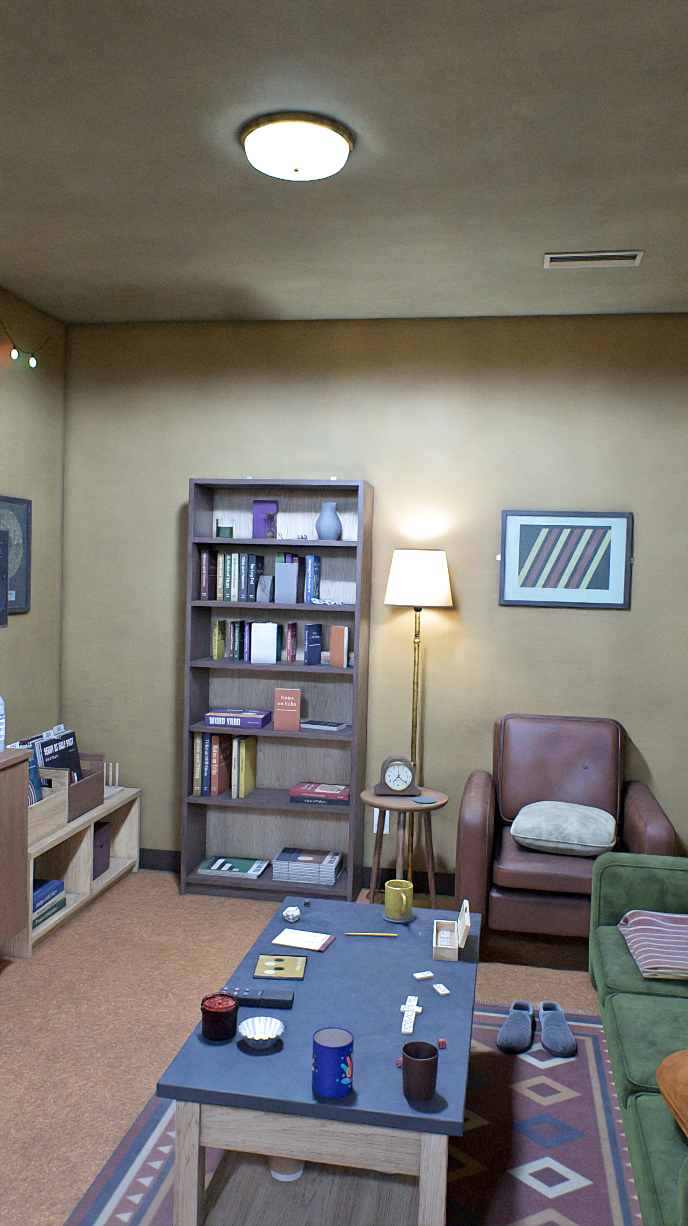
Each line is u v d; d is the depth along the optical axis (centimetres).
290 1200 202.0
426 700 433.4
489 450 424.3
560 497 419.6
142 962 352.1
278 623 438.0
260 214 307.9
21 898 338.6
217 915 401.5
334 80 222.2
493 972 351.8
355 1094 184.2
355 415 434.4
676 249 330.0
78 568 460.9
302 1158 185.9
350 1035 188.0
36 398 431.4
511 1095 268.3
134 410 453.0
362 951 253.4
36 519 435.3
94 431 456.9
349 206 299.1
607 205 292.5
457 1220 215.9
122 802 432.9
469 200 291.6
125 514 455.7
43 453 439.6
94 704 462.0
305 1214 197.7
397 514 432.6
